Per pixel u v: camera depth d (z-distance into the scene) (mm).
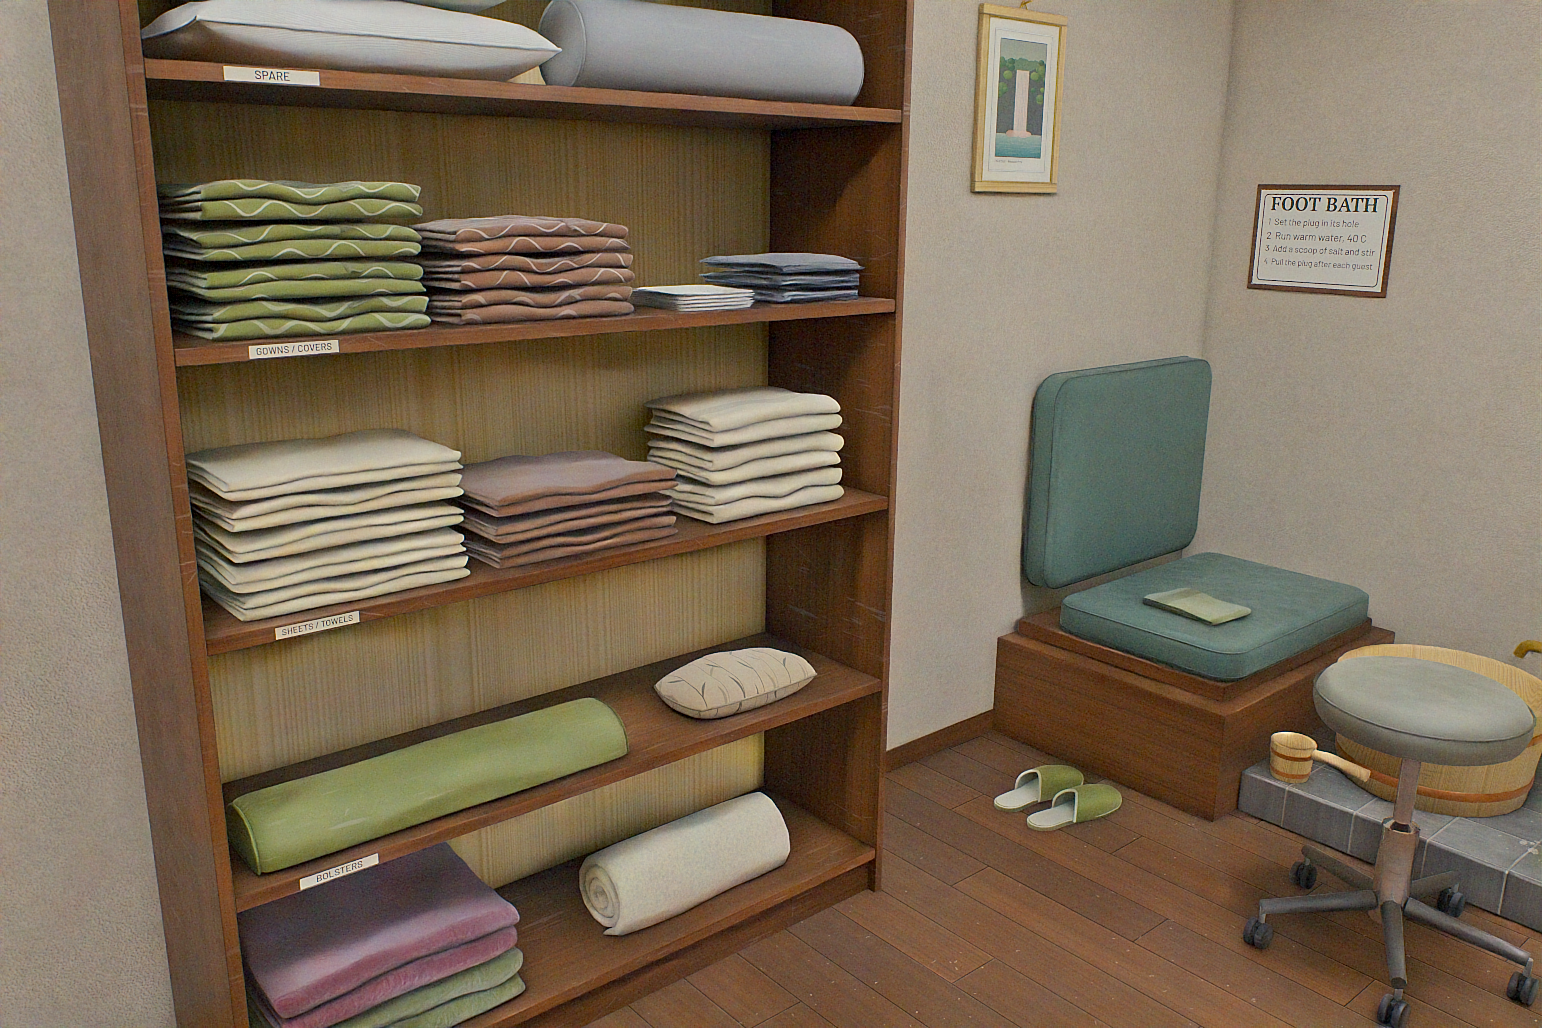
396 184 1573
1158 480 3317
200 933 1693
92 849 1807
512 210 2029
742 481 2083
